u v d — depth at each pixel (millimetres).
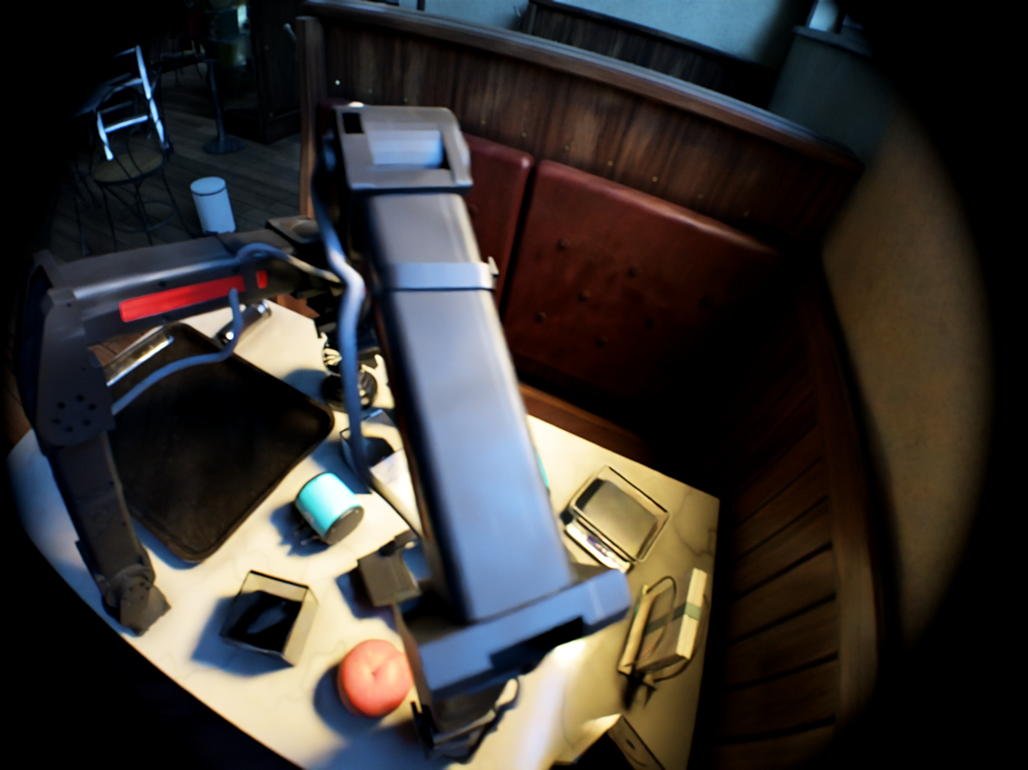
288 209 2536
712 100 687
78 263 273
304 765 419
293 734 438
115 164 1771
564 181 837
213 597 517
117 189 2441
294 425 708
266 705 452
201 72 4268
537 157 883
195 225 2291
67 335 245
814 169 698
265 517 601
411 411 174
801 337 729
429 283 188
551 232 915
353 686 429
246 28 3519
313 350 828
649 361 1027
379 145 204
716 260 817
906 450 399
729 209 802
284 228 403
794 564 506
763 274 797
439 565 165
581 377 1141
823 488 511
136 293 287
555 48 750
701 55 1716
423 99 890
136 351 721
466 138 869
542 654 218
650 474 767
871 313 549
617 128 790
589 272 940
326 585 557
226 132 3186
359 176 191
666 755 480
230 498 606
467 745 420
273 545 578
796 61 1435
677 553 672
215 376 743
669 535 692
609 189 821
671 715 514
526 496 174
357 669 440
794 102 1305
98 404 287
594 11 1745
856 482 431
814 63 1189
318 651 503
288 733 438
